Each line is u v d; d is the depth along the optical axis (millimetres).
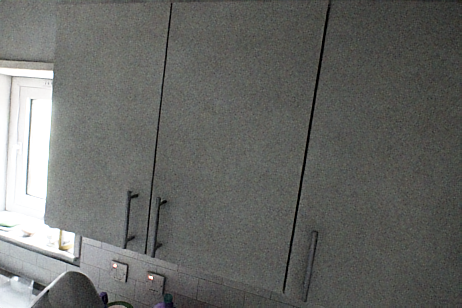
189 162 678
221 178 656
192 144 672
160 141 698
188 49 659
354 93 559
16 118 1550
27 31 1234
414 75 526
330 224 589
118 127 732
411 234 545
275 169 617
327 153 582
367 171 561
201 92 657
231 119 639
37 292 1229
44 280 1291
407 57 527
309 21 575
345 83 563
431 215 533
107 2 1099
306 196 601
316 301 609
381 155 552
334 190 583
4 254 1362
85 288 434
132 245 744
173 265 1077
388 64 537
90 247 1195
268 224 629
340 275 590
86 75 753
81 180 781
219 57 638
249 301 994
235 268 660
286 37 591
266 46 605
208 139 659
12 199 1601
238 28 620
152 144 705
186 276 1064
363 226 570
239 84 628
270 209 626
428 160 528
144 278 1122
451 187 520
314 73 579
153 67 690
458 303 528
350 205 575
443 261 531
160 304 940
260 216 634
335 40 563
